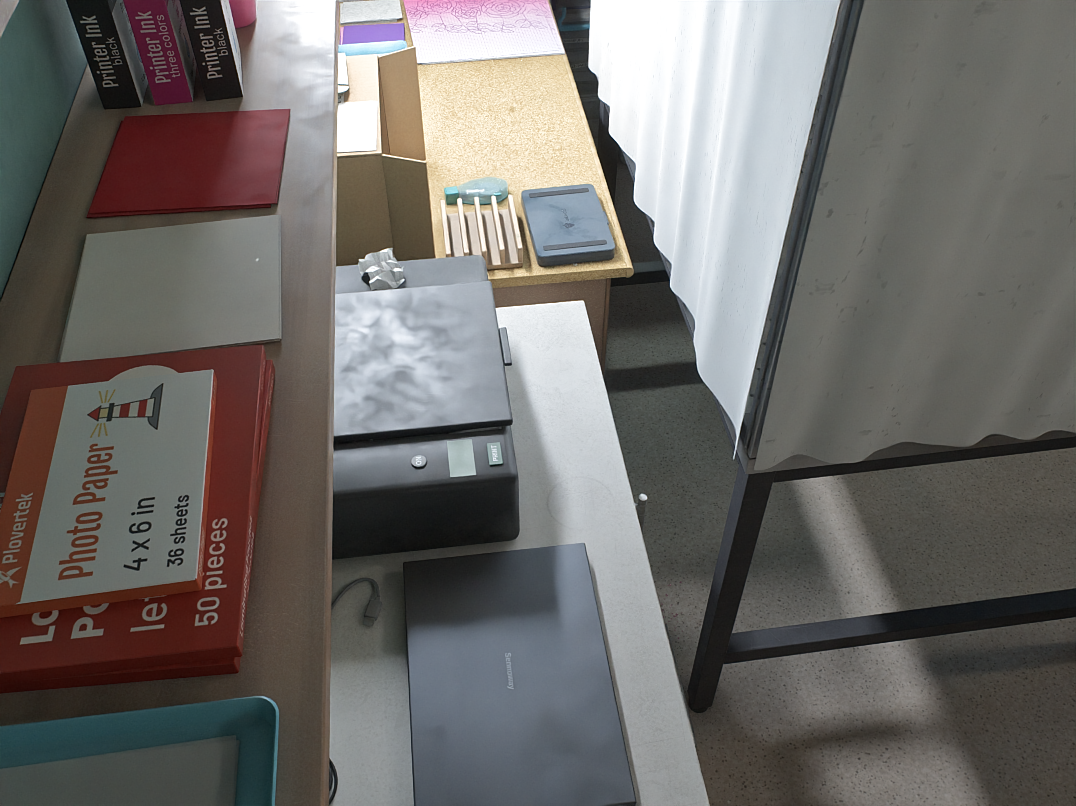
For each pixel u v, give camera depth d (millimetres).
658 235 1638
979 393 1279
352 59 1645
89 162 884
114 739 511
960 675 1958
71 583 539
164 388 640
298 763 507
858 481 2295
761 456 1305
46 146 880
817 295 1113
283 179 865
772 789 1804
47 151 881
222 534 576
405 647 1155
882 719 1896
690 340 2624
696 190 1420
